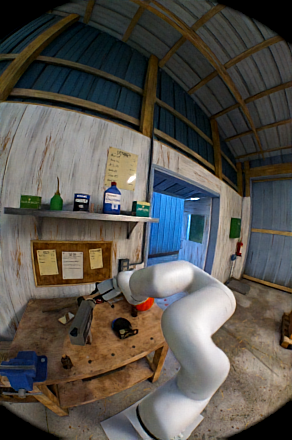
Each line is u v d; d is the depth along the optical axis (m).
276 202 2.065
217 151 1.920
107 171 0.889
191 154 1.597
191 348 0.097
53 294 0.714
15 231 0.572
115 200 0.757
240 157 2.583
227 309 0.153
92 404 0.338
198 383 0.082
